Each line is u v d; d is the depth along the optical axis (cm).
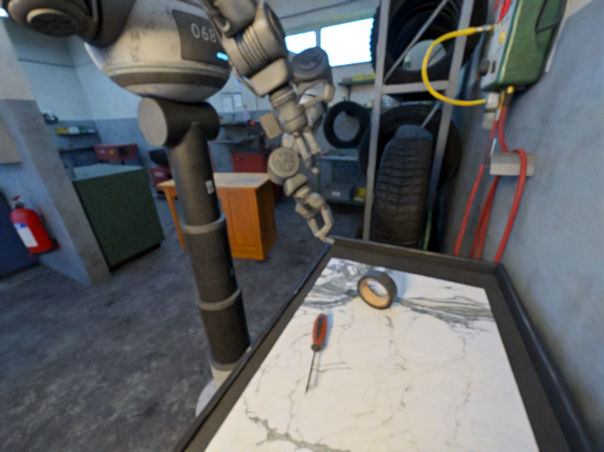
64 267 224.1
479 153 109.0
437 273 59.1
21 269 236.6
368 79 301.3
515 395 32.9
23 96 157.8
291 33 350.8
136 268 237.5
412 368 36.9
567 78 48.1
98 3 33.1
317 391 34.2
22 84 156.7
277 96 30.3
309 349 40.5
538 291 46.4
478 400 32.5
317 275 59.9
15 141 166.7
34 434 111.2
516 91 75.1
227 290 67.0
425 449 27.9
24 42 490.2
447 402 32.4
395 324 44.9
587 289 34.5
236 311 70.3
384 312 47.7
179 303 189.1
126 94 525.2
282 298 190.9
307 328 44.6
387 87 136.7
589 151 38.6
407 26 178.5
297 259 243.4
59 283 218.7
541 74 59.8
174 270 232.2
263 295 194.7
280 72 28.5
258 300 189.4
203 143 53.3
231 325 70.2
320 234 47.7
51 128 543.8
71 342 157.9
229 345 72.4
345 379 35.7
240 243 244.1
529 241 52.8
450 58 125.3
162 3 36.7
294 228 313.9
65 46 545.2
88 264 204.1
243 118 422.1
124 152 526.2
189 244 59.6
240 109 417.9
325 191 350.6
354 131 350.7
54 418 116.8
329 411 31.8
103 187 210.1
